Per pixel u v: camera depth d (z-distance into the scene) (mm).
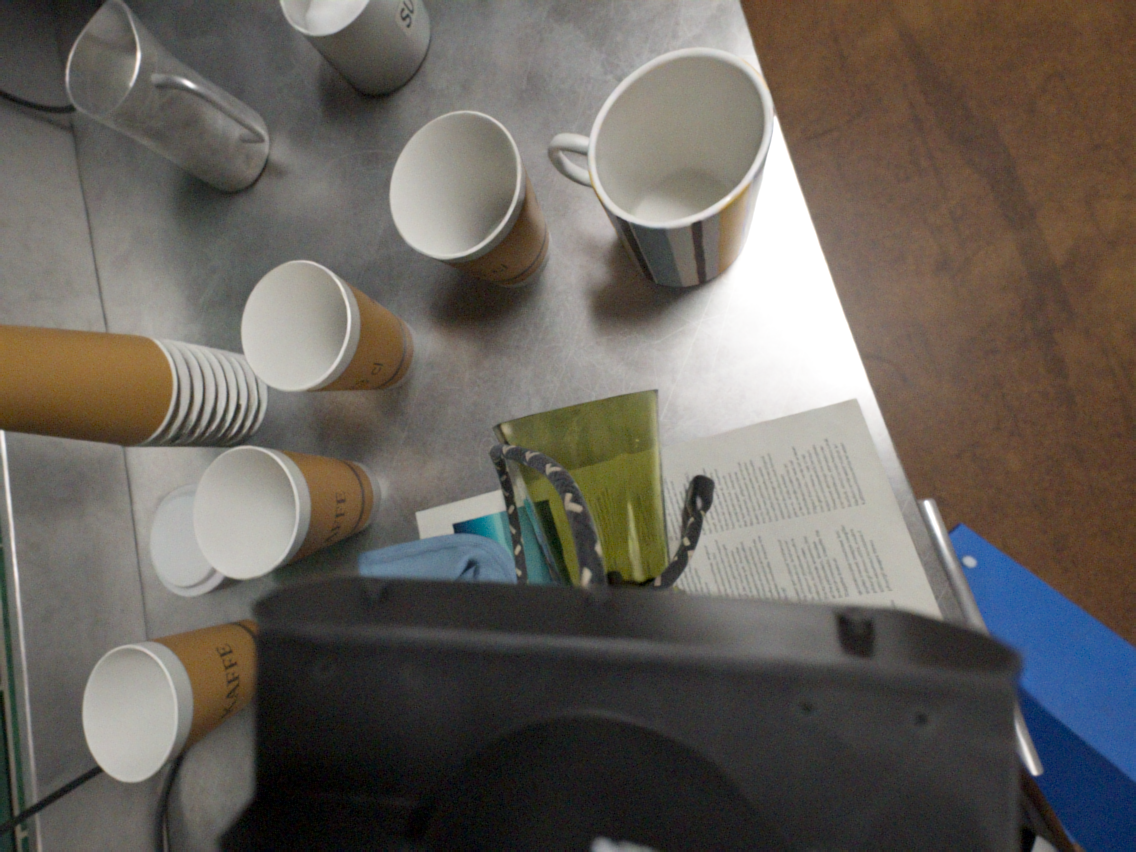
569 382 345
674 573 255
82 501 436
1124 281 966
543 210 360
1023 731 324
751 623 77
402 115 403
